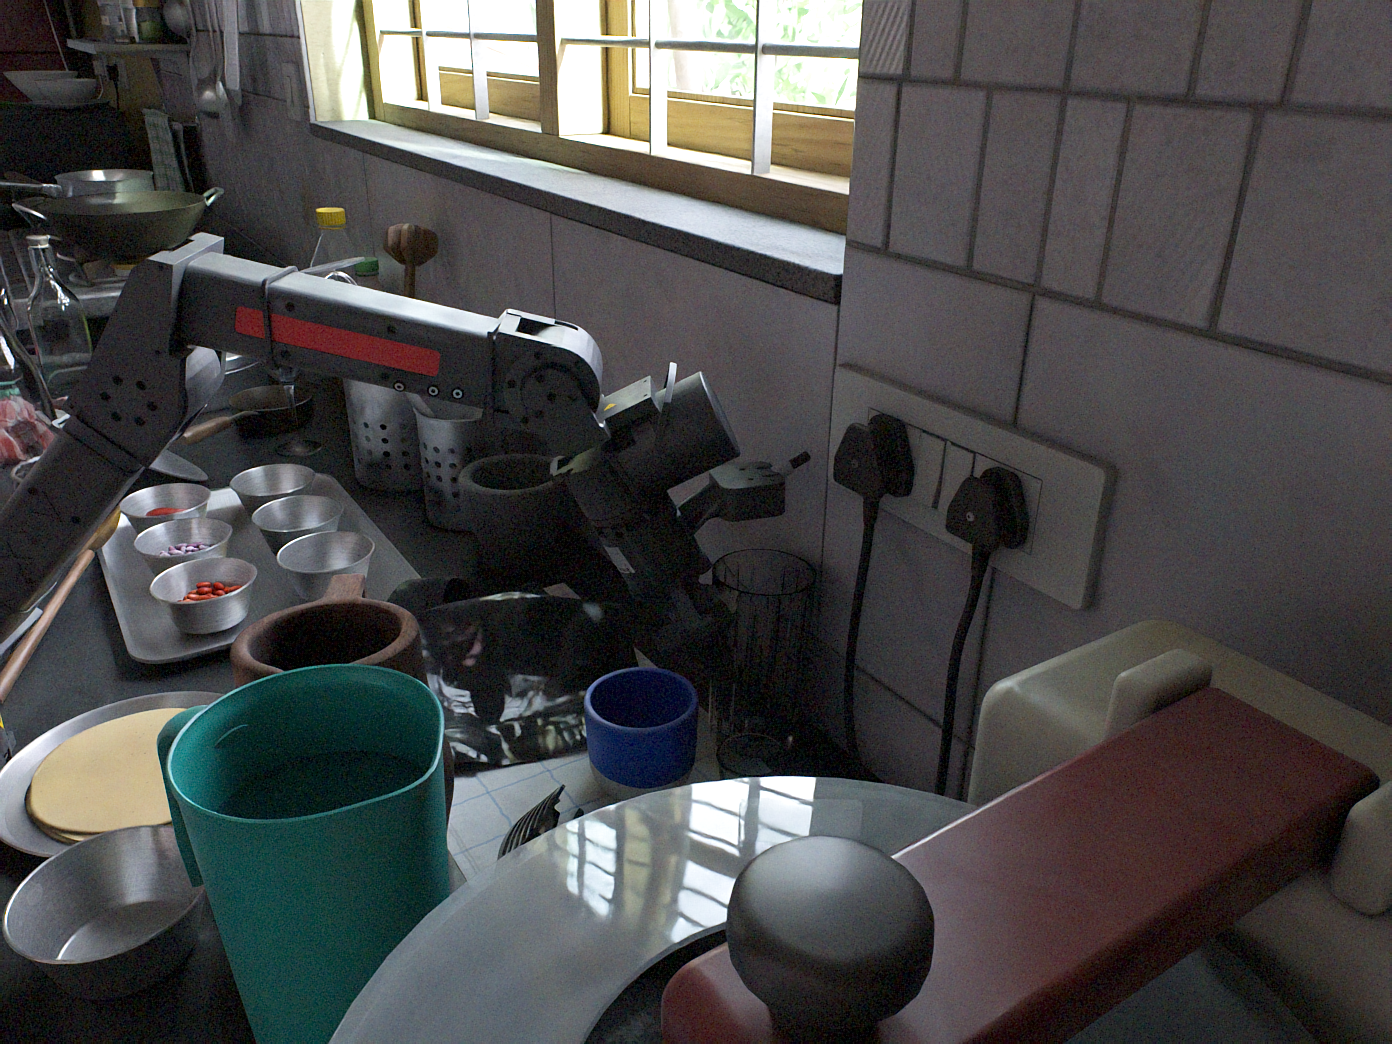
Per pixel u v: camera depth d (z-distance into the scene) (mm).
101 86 3953
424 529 1183
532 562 1083
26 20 3778
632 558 730
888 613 747
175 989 621
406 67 1693
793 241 814
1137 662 407
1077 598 591
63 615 1004
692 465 699
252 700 551
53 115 2837
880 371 698
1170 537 543
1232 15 459
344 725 579
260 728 558
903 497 693
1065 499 582
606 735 738
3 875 701
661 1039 340
